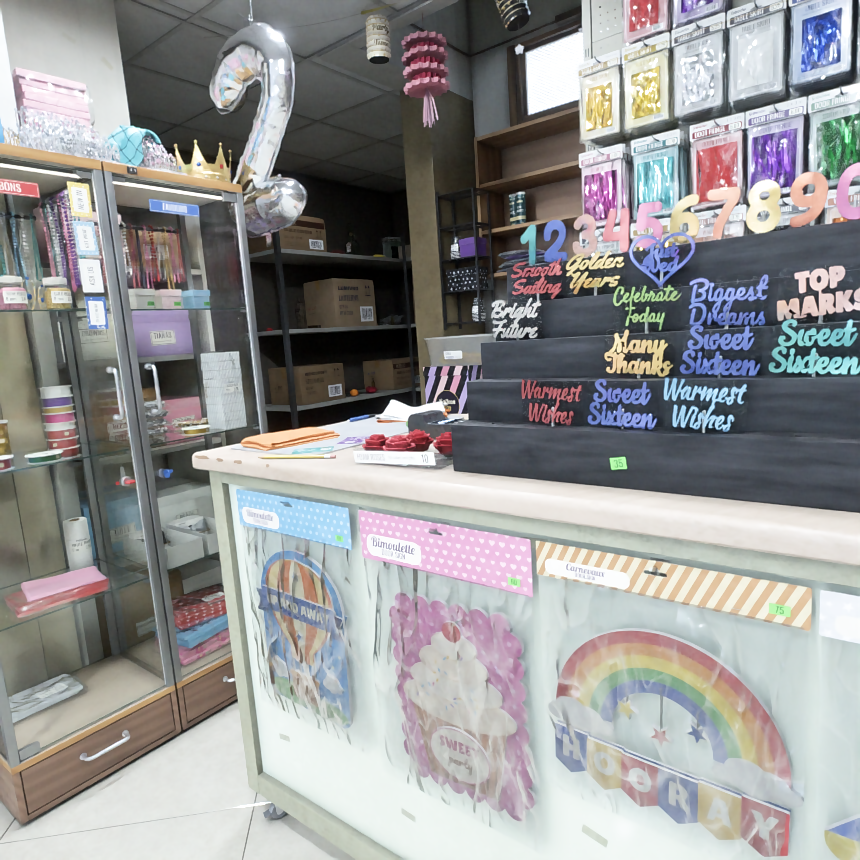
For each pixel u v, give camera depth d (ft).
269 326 15.739
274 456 4.044
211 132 12.730
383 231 18.954
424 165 11.083
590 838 3.005
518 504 2.799
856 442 2.184
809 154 5.672
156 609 5.703
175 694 5.874
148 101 10.969
